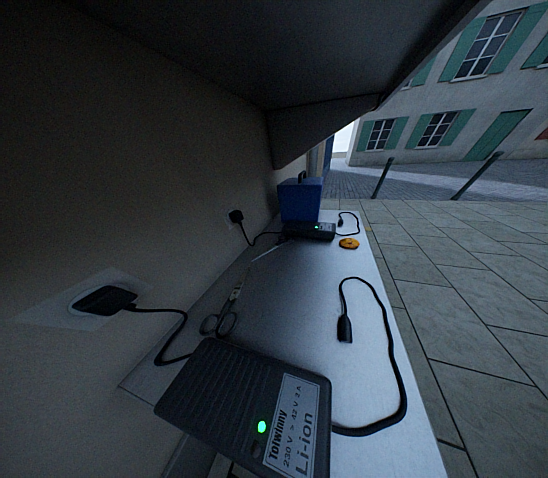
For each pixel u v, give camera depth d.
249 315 0.277
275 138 0.499
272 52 0.193
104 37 0.142
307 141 0.482
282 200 0.541
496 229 1.666
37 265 0.128
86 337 0.165
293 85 0.292
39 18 0.111
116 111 0.157
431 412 0.561
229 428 0.138
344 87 0.318
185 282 0.279
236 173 0.370
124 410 0.216
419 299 0.973
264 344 0.233
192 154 0.248
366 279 0.335
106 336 0.181
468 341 0.752
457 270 1.171
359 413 0.166
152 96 0.184
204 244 0.309
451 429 0.525
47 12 0.114
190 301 0.299
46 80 0.118
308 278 0.349
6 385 0.124
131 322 0.205
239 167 0.377
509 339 0.749
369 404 0.172
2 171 0.108
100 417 0.190
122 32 0.149
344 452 0.146
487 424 0.530
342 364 0.205
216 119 0.283
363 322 0.253
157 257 0.223
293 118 0.444
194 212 0.272
